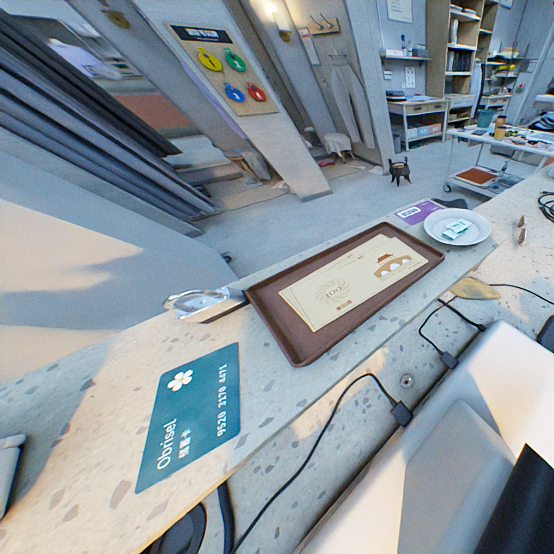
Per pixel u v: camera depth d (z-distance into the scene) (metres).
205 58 1.058
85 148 1.060
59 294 0.675
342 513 0.159
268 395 0.144
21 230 0.549
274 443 0.223
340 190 2.264
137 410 0.136
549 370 0.236
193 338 0.173
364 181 2.457
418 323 0.332
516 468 0.101
